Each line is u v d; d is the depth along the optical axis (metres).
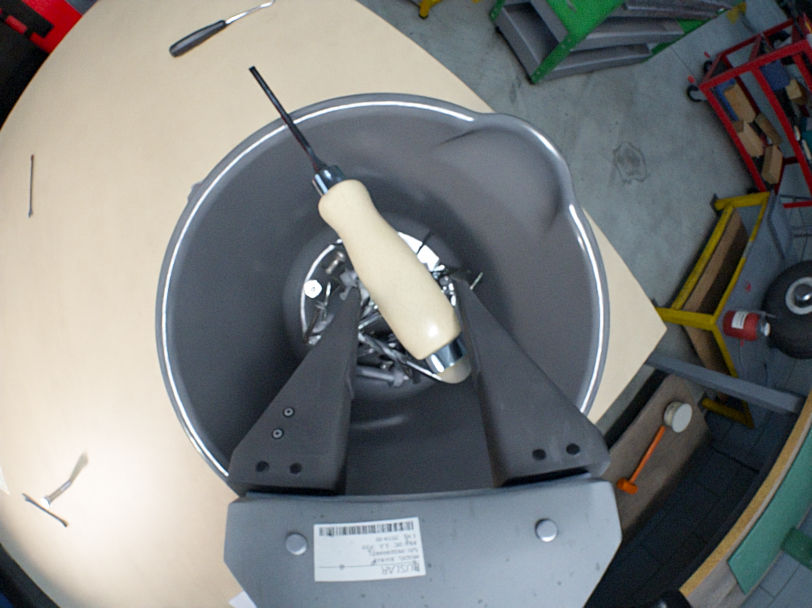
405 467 0.340
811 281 0.750
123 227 0.427
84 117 0.391
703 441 1.229
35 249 0.403
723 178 1.353
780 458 0.497
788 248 0.979
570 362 0.285
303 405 0.124
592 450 0.101
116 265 0.431
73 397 0.438
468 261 0.445
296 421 0.119
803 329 0.713
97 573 0.470
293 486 0.099
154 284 0.443
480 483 0.289
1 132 0.348
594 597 1.218
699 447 1.229
